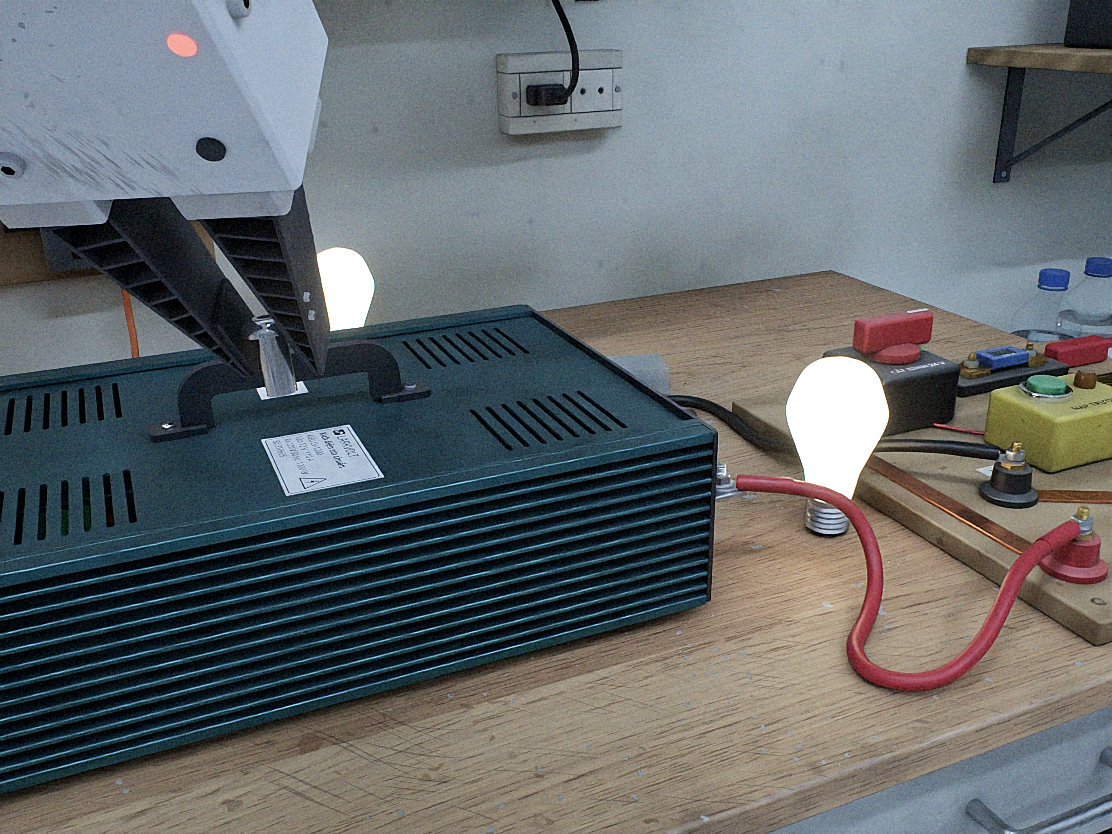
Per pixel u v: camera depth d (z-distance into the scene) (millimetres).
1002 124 1264
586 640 542
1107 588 551
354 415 558
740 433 781
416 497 464
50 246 846
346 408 567
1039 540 536
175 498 470
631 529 528
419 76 970
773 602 572
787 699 494
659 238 1132
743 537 640
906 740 466
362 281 884
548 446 515
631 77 1055
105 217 262
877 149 1207
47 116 218
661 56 1060
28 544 433
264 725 484
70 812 434
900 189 1240
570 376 607
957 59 1208
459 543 486
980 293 1350
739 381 891
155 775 454
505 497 482
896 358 739
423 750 466
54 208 257
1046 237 1363
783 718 481
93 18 194
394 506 461
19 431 546
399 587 481
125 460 509
